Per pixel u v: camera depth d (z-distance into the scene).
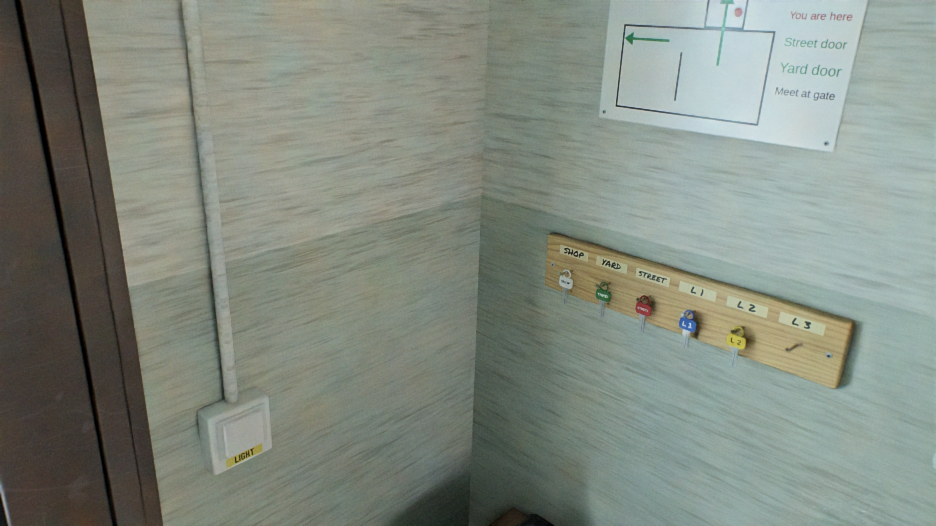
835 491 0.851
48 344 0.698
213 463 0.855
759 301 0.842
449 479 1.287
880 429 0.798
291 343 0.933
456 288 1.156
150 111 0.720
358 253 0.978
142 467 0.808
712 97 0.836
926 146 0.703
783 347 0.835
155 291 0.775
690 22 0.833
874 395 0.793
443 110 1.026
